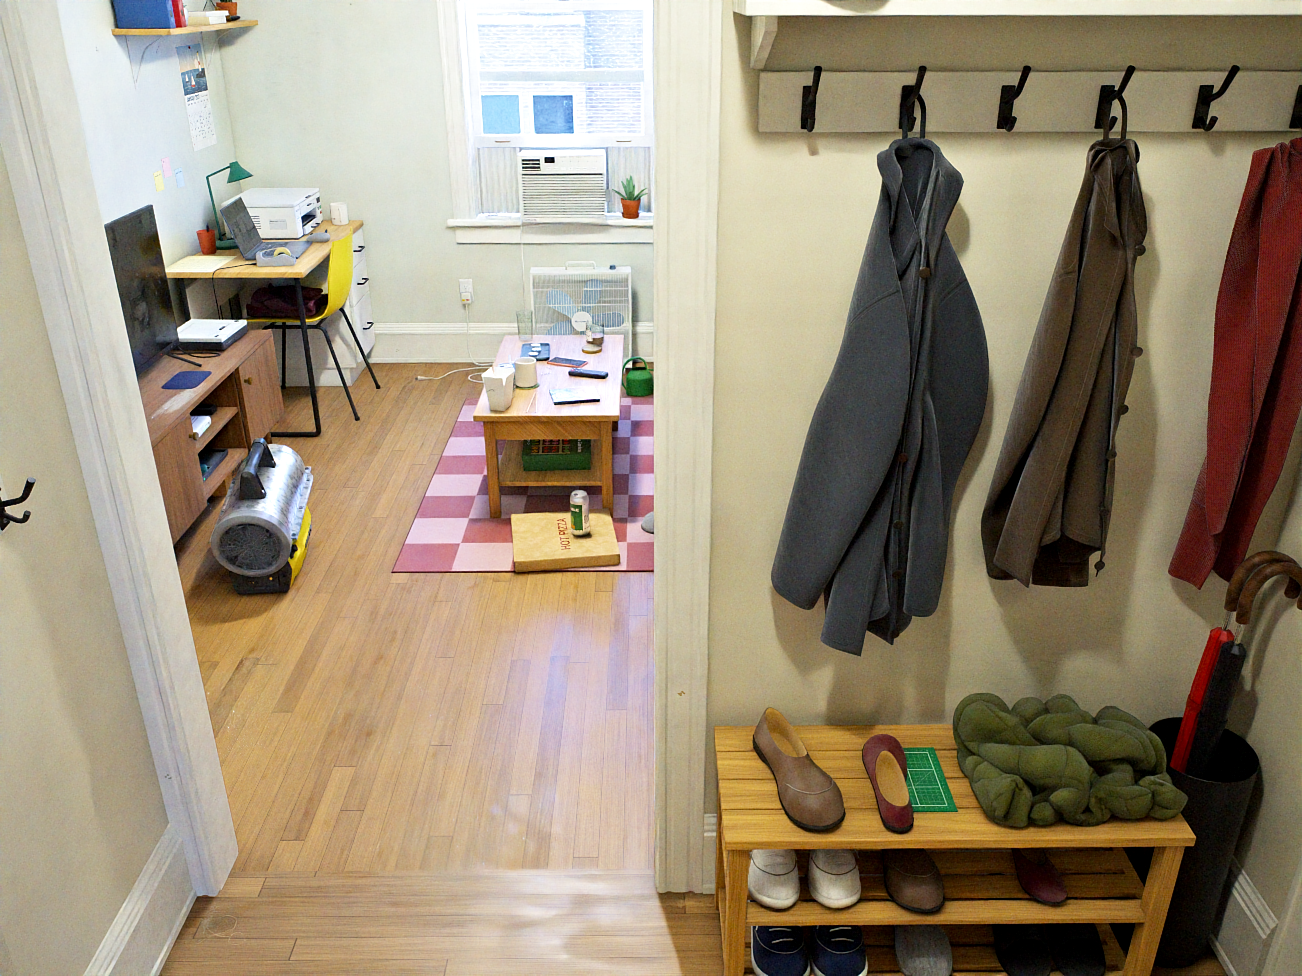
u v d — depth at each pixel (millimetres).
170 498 3524
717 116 1701
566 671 3165
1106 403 1777
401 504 4175
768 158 1749
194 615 3445
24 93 1679
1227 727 2236
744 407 1931
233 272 4443
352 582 3634
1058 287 1730
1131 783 1931
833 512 1857
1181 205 1787
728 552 2055
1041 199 1781
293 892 2398
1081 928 2133
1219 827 2052
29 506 1786
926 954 2097
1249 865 2156
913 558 1884
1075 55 1687
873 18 1662
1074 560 1945
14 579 1743
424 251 5502
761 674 2174
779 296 1846
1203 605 2116
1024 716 2034
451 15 5022
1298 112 1708
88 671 1972
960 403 1856
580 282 5387
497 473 3974
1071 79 1687
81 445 1930
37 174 1733
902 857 2057
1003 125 1703
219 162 5086
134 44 4245
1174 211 1791
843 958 2072
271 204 4925
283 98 5185
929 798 1993
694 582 2066
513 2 5112
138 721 2165
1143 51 1686
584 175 5263
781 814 1960
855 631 1914
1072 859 2139
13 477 1742
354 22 5046
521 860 2485
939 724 2197
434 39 5081
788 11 1437
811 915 2011
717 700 2200
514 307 5631
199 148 4851
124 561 2034
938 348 1814
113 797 2062
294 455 3772
